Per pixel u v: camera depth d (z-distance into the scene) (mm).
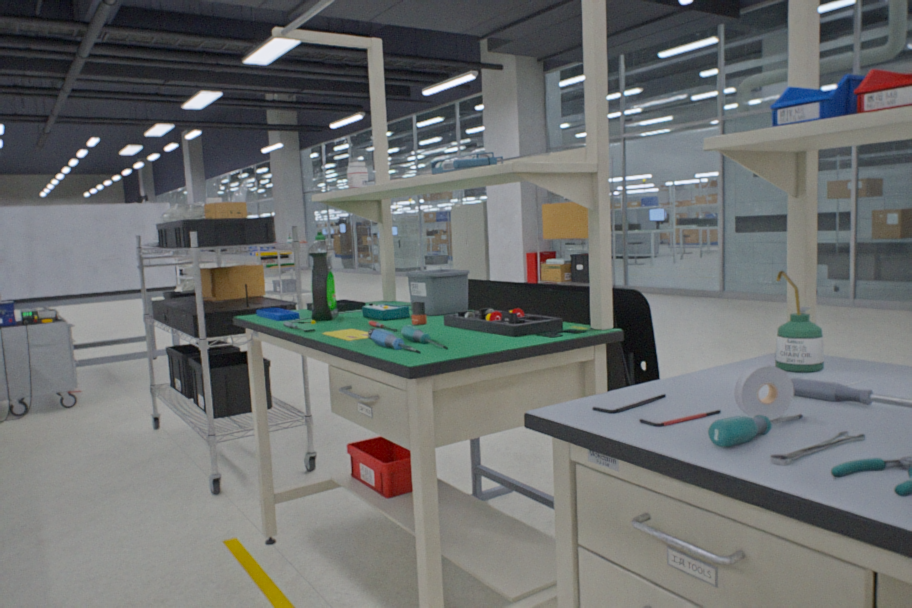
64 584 2224
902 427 914
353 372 1673
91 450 3649
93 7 10873
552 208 10367
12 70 10706
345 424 3902
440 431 1509
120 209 5179
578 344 1616
